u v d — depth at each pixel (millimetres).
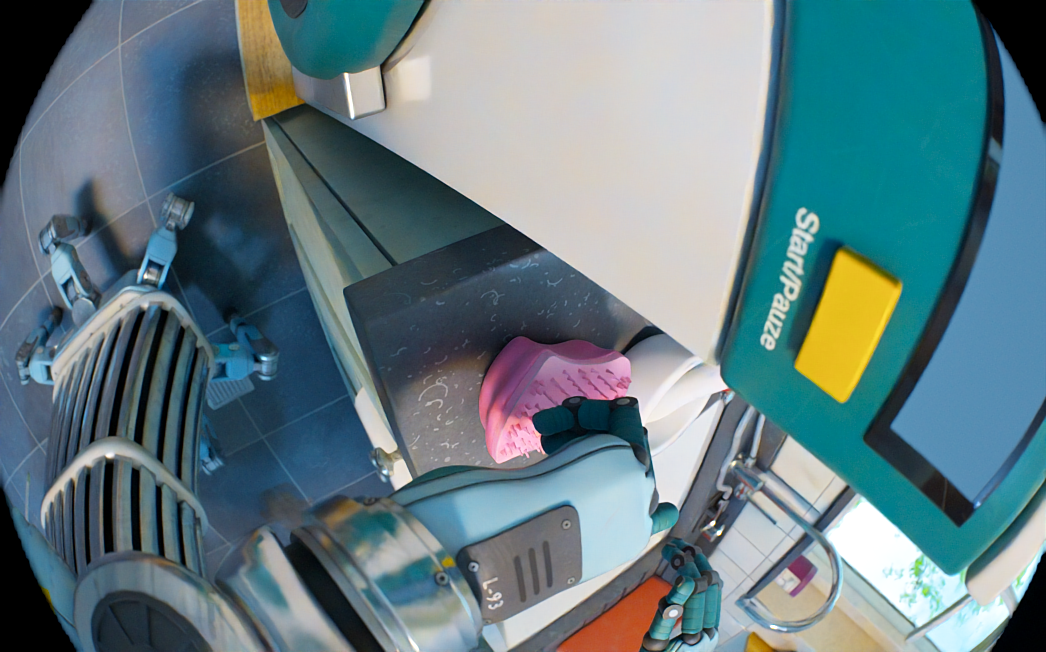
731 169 92
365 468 1570
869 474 82
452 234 265
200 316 930
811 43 58
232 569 79
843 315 75
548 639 873
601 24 101
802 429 98
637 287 138
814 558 1047
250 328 907
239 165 822
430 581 100
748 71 76
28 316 519
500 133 164
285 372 1176
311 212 361
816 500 765
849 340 75
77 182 531
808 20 55
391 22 158
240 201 868
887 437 75
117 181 621
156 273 614
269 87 543
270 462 1287
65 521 266
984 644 373
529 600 129
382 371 217
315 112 612
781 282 89
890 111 52
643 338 350
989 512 50
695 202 105
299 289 1085
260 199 899
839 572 618
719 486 842
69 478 314
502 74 146
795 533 840
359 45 174
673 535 1038
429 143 221
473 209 289
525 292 248
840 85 58
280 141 504
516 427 234
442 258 237
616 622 950
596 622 957
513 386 227
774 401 103
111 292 568
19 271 449
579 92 120
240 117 763
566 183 145
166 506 414
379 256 254
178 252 817
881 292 65
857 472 86
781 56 71
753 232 99
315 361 1224
